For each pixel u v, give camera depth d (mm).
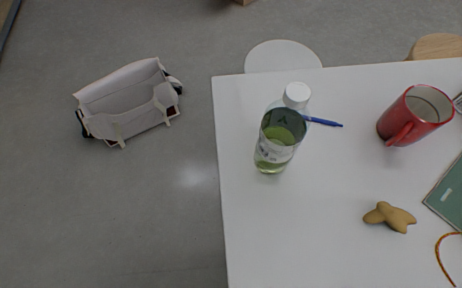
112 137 1293
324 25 1702
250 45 1637
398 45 1614
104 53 1630
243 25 1716
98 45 1661
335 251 427
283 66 964
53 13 1801
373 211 436
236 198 469
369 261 420
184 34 1690
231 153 507
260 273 415
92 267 1100
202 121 1402
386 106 548
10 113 1447
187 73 1548
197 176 1267
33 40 1691
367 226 444
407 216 408
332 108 548
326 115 541
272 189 475
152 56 1612
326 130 526
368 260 421
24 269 1101
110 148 1341
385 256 423
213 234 1149
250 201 466
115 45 1658
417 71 587
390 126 478
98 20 1762
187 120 1406
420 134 450
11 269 1102
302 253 427
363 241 433
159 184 1253
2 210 1212
